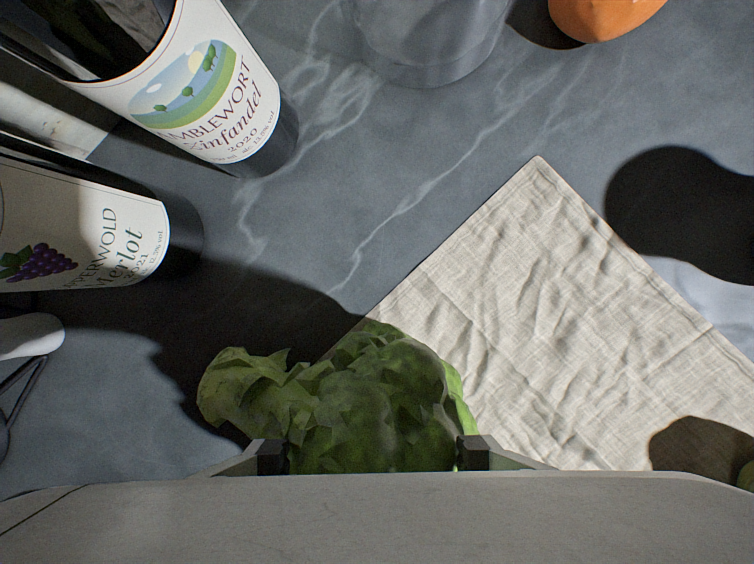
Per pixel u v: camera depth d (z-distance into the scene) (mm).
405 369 152
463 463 141
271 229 263
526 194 242
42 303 285
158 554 70
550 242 242
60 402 288
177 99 147
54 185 156
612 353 242
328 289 261
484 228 246
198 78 146
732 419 237
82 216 166
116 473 286
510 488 90
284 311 265
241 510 82
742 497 89
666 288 236
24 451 293
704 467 240
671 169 234
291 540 72
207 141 184
